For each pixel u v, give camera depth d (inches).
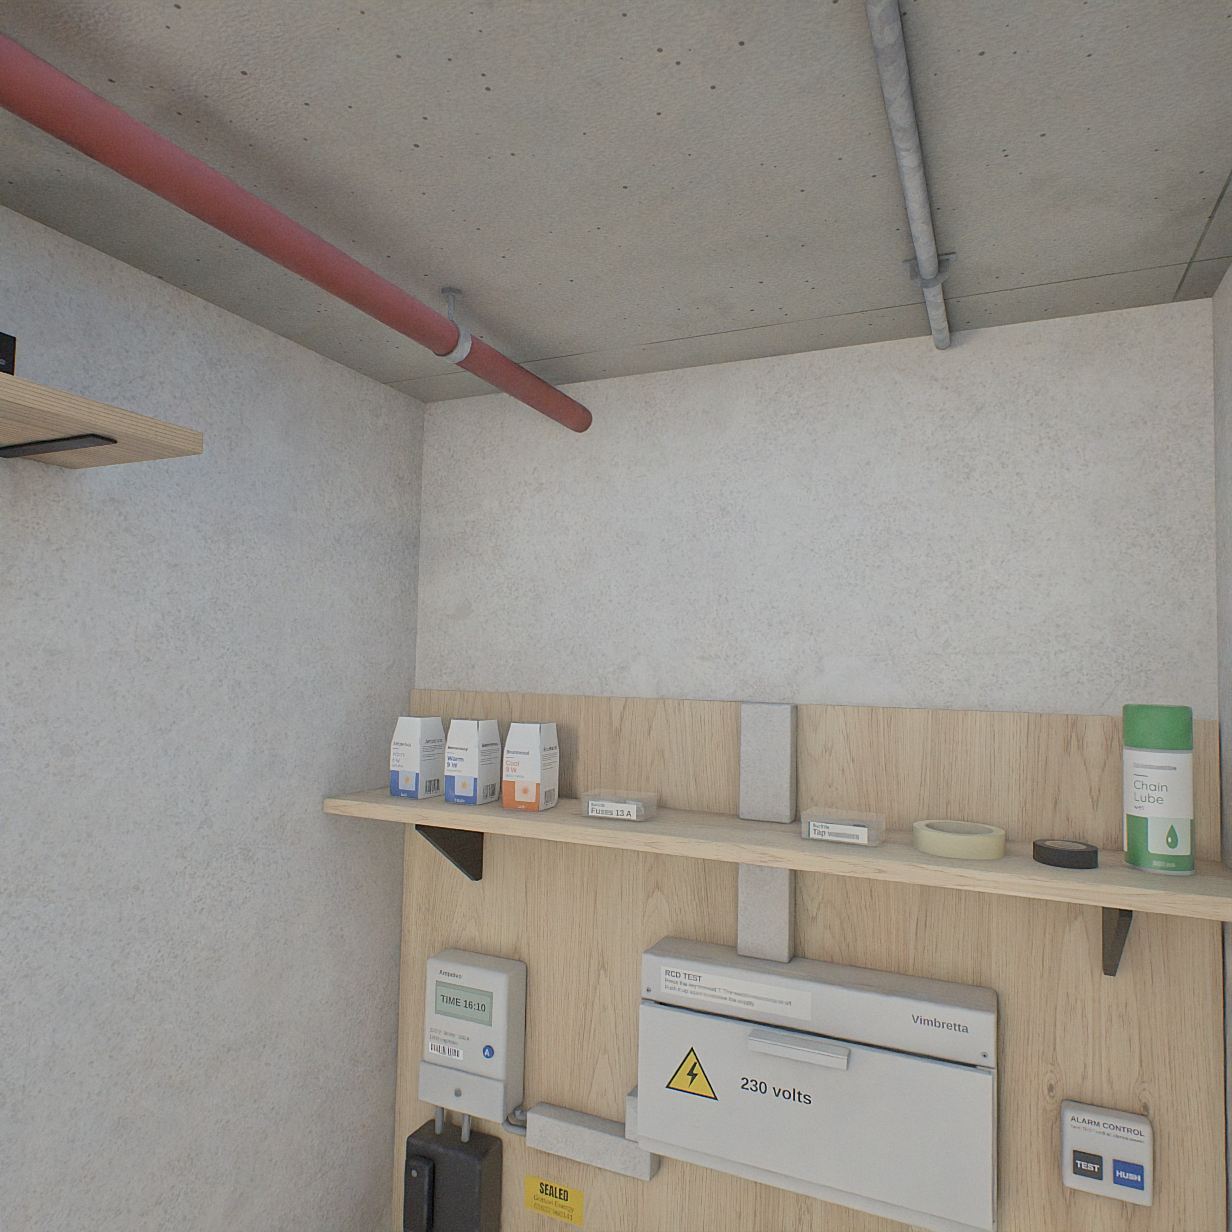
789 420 47.41
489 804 48.13
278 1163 46.29
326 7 23.01
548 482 53.68
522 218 33.71
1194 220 32.79
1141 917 38.58
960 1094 37.75
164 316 40.06
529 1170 50.74
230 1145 43.41
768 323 43.44
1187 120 26.91
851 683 45.21
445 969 51.04
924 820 42.65
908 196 30.08
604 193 31.79
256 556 44.99
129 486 38.44
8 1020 33.72
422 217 33.79
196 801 41.61
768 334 44.87
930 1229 38.40
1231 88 25.41
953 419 43.81
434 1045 51.04
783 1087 40.98
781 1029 41.56
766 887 44.28
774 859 38.13
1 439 31.21
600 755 50.33
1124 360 40.73
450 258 37.18
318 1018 49.01
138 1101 38.79
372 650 53.27
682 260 36.91
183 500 40.98
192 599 41.43
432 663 56.63
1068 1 22.26
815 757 45.08
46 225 35.07
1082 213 32.46
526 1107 51.06
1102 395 41.04
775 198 31.88
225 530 43.19
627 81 25.67
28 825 34.43
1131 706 35.85
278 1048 46.30
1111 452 40.74
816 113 26.96
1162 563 39.62
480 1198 49.27
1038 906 40.33
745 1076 41.78
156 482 39.67
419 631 57.22
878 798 43.63
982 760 41.70
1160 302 40.03
